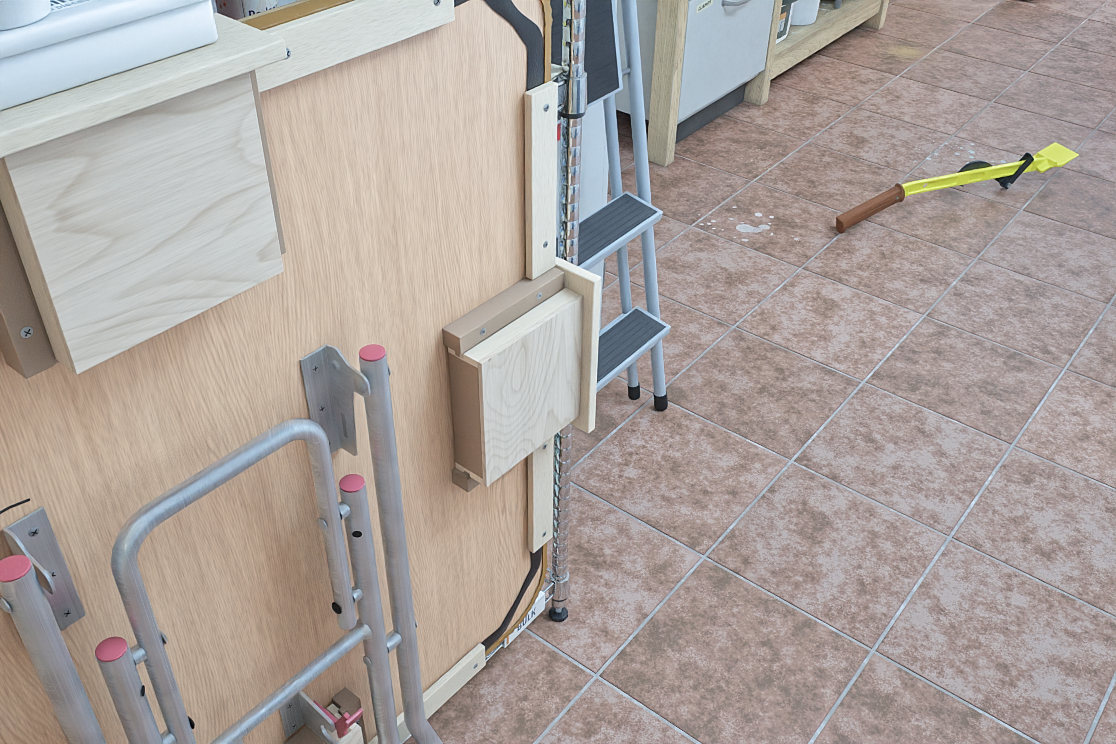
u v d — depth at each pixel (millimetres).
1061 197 3019
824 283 2649
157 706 1006
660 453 2146
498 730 1644
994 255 2769
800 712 1681
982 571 1919
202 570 978
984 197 3012
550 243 1177
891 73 3696
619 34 3051
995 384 2345
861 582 1892
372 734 1333
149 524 833
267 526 1022
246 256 802
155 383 850
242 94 741
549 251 1182
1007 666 1759
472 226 1079
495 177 1076
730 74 3215
